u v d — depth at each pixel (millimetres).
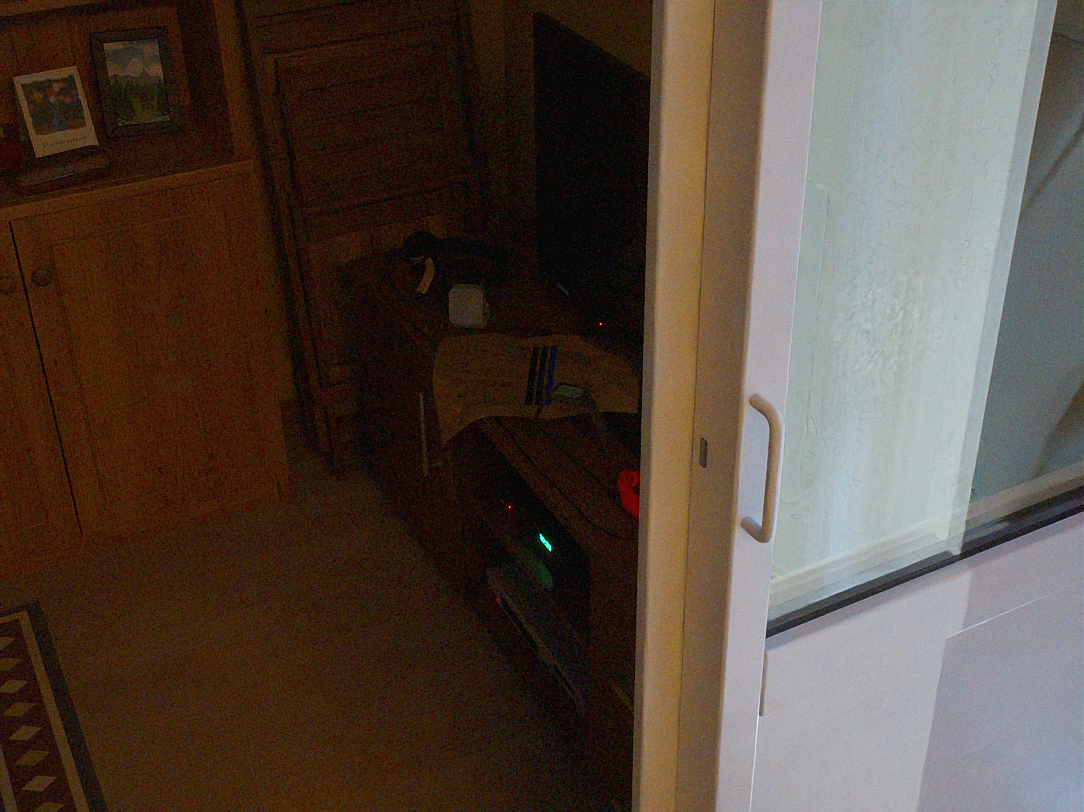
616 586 1932
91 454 2667
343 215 2848
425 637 2602
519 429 2213
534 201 3040
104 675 2536
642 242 2123
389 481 2820
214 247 2579
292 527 2874
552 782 2315
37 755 2375
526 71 2915
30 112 2498
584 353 2368
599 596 2005
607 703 2080
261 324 2694
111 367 2601
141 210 2487
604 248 2240
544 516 2337
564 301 2542
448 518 2538
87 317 2536
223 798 2300
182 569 2772
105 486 2711
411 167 2880
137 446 2701
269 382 2761
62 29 2575
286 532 2861
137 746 2396
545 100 2296
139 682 2520
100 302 2533
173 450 2739
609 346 2388
